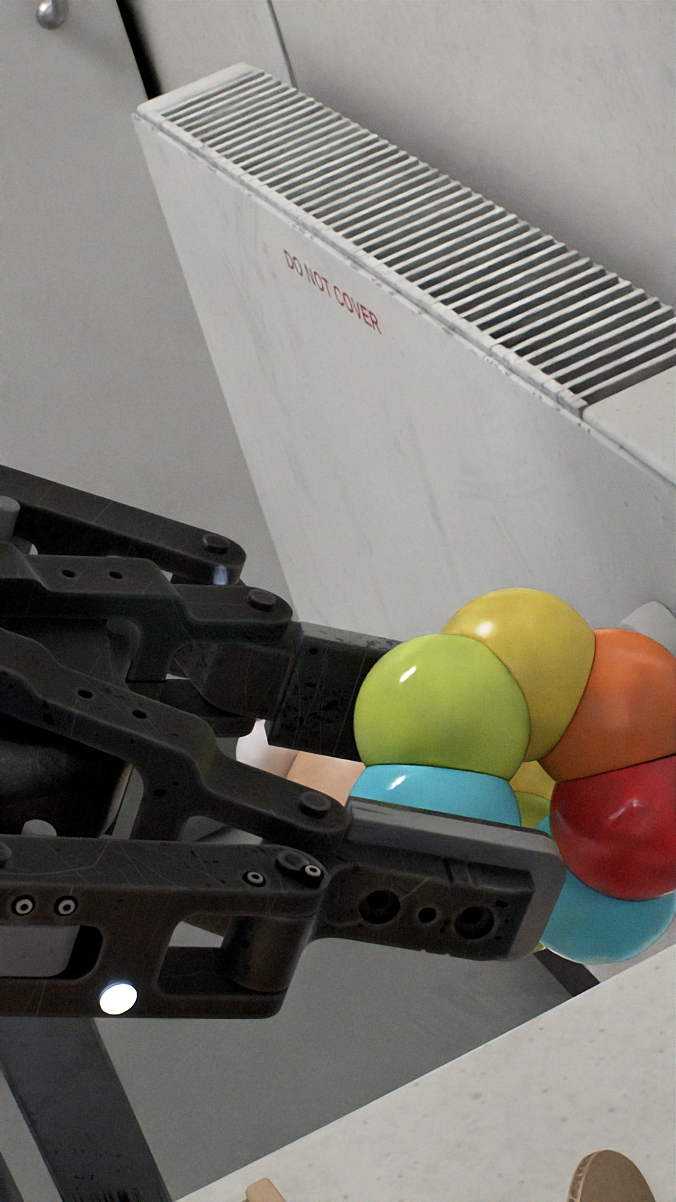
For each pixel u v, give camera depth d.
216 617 0.474
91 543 0.492
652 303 1.133
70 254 1.859
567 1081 0.681
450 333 1.169
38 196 1.834
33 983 0.396
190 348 1.922
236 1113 1.861
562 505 1.131
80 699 0.425
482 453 1.200
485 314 1.174
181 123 1.473
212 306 1.539
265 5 1.538
